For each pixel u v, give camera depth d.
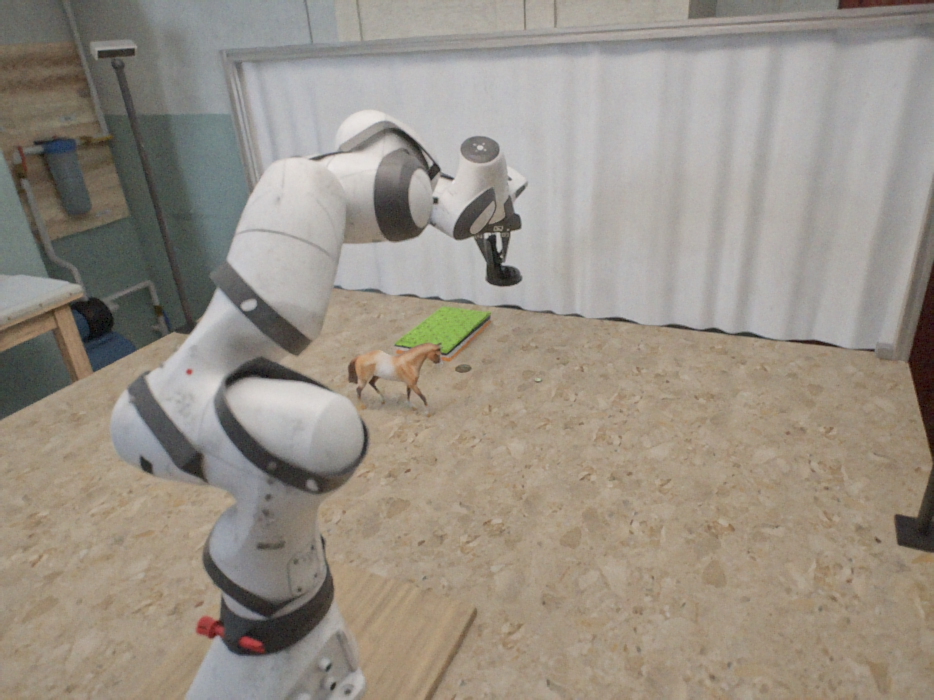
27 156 2.636
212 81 2.586
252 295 0.629
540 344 1.573
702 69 1.365
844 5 1.702
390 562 0.958
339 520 1.048
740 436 1.184
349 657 0.751
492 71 1.549
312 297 0.660
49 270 2.797
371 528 1.026
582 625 0.837
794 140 1.337
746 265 1.491
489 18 1.571
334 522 1.044
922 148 1.262
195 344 0.625
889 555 0.910
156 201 1.625
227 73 1.804
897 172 1.287
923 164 1.272
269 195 0.670
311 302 0.659
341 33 1.734
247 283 0.634
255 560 0.643
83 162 2.849
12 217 2.099
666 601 0.863
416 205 0.763
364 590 0.890
